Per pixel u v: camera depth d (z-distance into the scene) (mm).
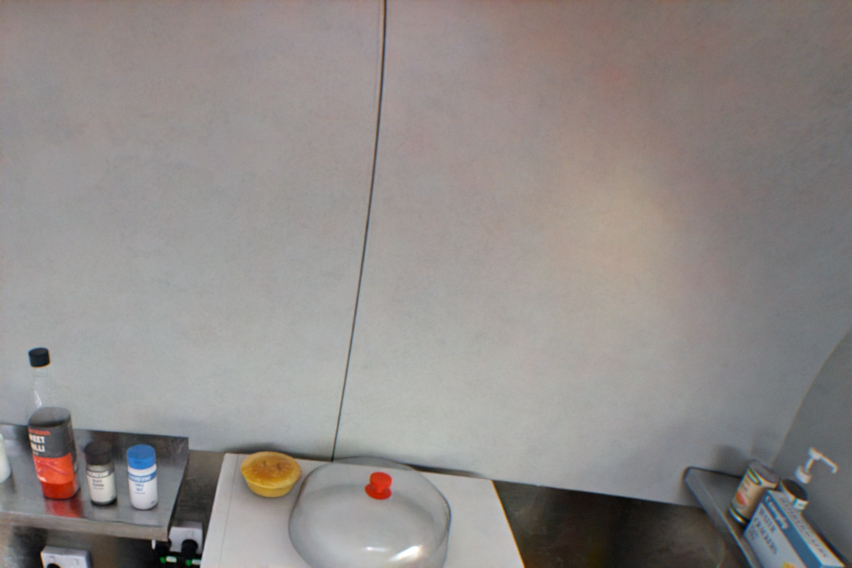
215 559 882
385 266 904
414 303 936
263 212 879
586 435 1032
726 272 747
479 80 677
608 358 924
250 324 1009
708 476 982
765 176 627
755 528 802
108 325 1048
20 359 1118
